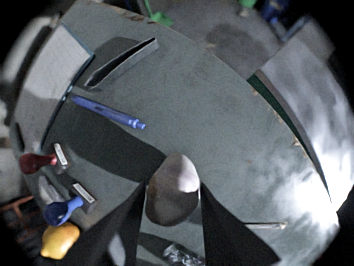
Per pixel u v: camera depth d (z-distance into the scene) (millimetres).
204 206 86
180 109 123
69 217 157
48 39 153
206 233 75
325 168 119
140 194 87
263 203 115
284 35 637
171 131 126
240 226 52
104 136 137
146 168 132
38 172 169
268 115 110
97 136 139
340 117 108
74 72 137
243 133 115
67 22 143
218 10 781
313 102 119
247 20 750
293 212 109
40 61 153
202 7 800
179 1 823
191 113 122
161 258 138
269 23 714
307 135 125
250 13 735
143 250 141
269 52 751
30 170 91
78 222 157
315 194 102
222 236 52
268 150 112
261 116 111
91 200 135
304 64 116
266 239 116
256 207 117
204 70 117
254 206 117
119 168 137
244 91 113
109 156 138
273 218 114
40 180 149
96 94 136
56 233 109
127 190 137
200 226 127
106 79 121
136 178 134
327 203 98
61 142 151
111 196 141
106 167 140
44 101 151
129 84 129
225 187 121
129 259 57
